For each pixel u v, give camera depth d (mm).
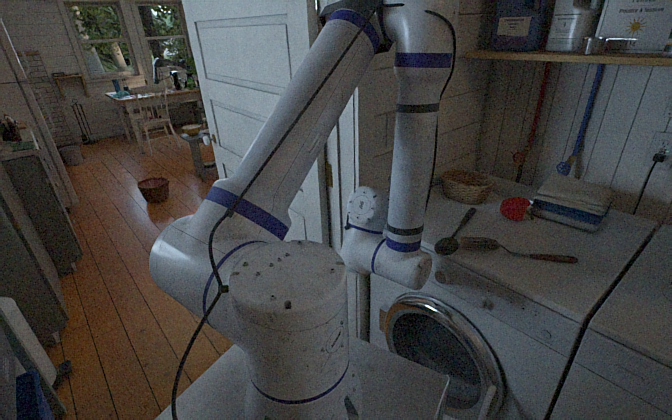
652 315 815
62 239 2516
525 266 992
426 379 646
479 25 1362
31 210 2345
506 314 975
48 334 1986
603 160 1323
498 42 1277
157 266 592
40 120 3091
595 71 1251
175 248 576
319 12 1073
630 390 790
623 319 808
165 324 2129
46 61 5189
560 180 1224
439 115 1397
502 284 955
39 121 3089
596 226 1111
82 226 3256
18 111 2981
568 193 1148
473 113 1552
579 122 1340
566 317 852
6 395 1107
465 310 1090
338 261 490
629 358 769
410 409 597
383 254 899
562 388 926
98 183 4175
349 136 1152
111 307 2280
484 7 1344
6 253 1739
